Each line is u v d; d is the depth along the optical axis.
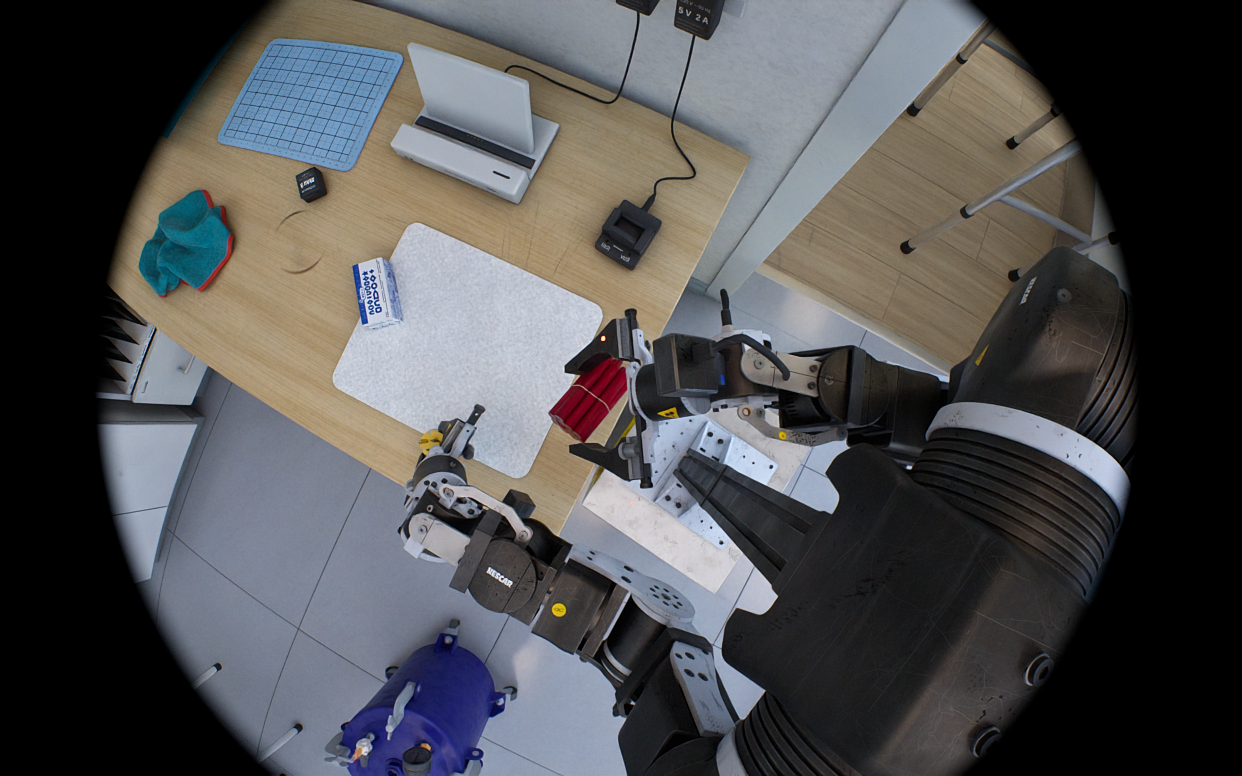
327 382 0.630
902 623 0.148
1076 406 0.155
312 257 0.642
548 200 0.645
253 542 1.343
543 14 0.588
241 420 1.369
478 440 0.621
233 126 0.656
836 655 0.168
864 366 0.348
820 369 0.346
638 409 0.416
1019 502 0.156
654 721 0.264
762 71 0.520
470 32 0.694
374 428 0.626
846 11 0.391
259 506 1.351
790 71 0.499
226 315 0.638
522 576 0.370
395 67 0.658
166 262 0.601
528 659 1.319
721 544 0.868
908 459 0.373
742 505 0.439
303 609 1.329
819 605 0.198
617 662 0.374
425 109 0.645
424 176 0.649
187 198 0.628
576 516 1.346
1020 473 0.161
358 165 0.651
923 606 0.144
